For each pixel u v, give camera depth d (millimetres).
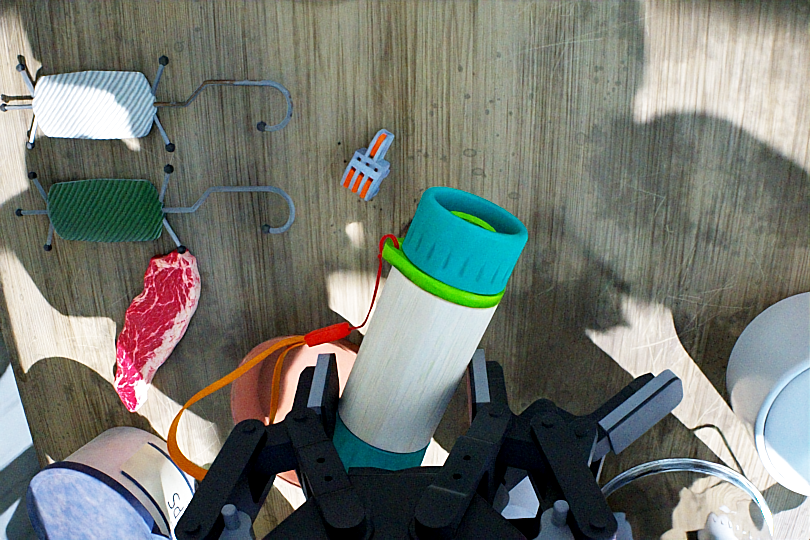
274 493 521
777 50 300
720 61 311
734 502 375
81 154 444
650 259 365
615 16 318
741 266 351
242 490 234
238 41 380
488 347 417
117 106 401
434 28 347
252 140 404
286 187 411
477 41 343
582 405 414
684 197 345
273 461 254
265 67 382
